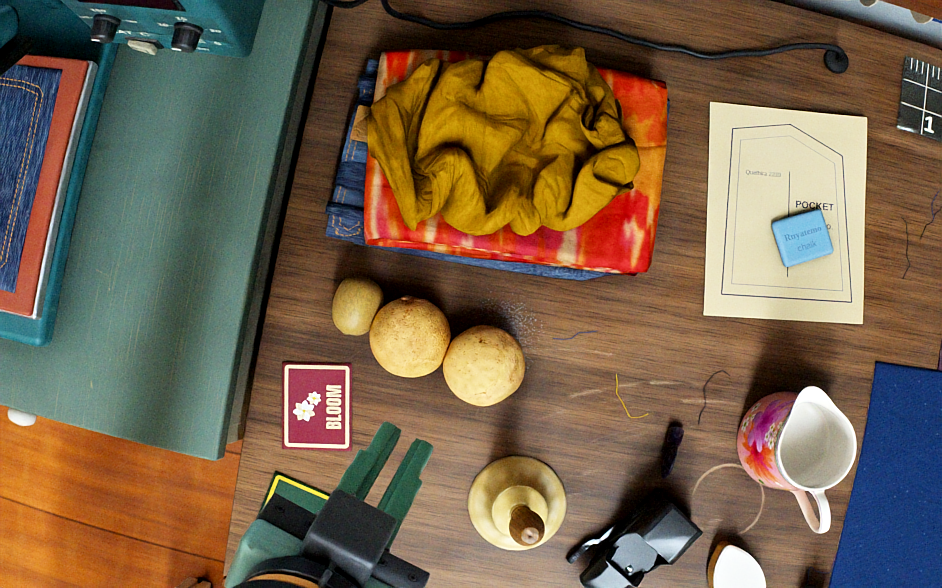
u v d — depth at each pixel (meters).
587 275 0.802
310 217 0.821
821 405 0.743
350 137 0.791
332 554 0.391
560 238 0.771
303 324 0.815
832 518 0.810
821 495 0.729
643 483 0.810
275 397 0.810
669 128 0.833
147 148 0.783
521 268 0.804
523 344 0.817
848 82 0.839
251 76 0.789
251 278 0.785
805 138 0.831
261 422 0.808
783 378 0.819
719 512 0.809
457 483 0.807
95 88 0.749
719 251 0.824
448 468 0.808
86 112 0.745
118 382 0.768
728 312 0.819
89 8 0.607
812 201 0.830
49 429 1.550
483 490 0.792
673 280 0.823
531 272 0.806
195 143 0.784
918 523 0.810
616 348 0.818
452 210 0.725
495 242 0.766
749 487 0.811
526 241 0.768
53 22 0.749
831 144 0.830
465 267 0.821
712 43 0.839
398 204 0.737
